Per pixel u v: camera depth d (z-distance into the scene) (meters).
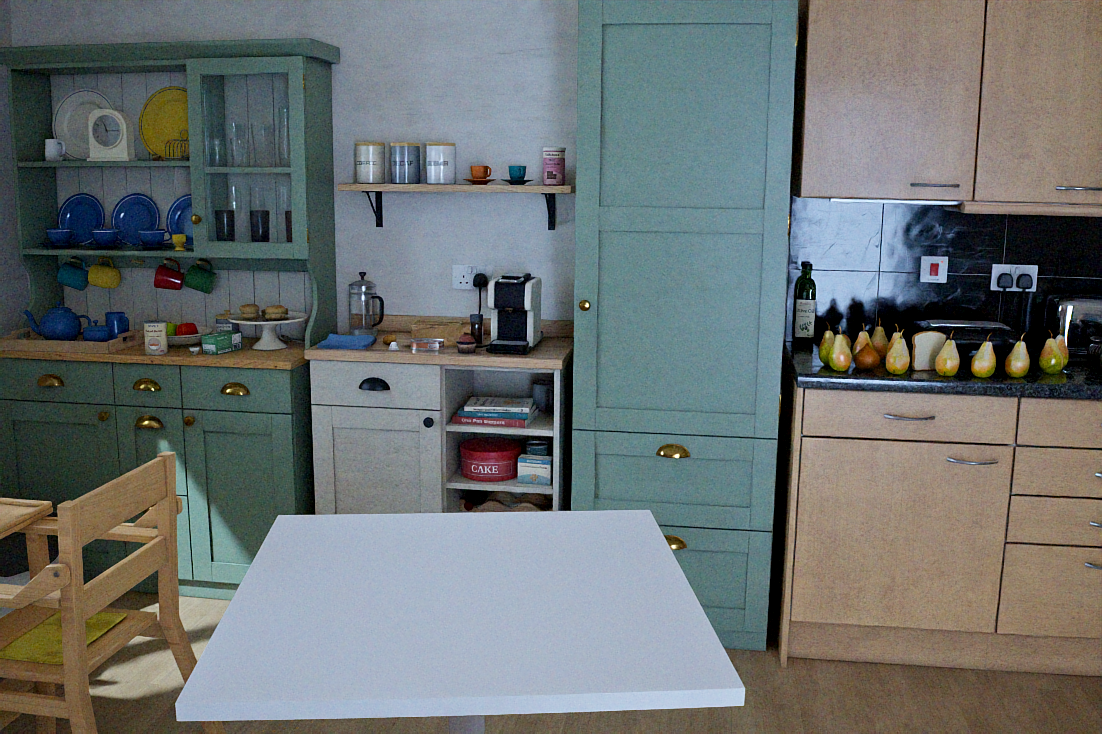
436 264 3.640
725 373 3.040
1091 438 2.830
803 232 3.416
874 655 3.111
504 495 3.620
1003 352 3.044
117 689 2.896
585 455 3.143
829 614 3.037
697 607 1.625
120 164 3.496
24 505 2.204
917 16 2.950
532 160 3.523
